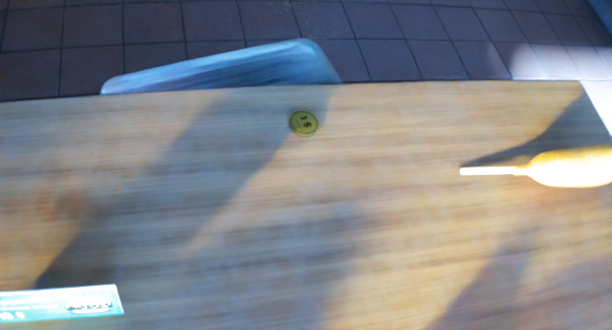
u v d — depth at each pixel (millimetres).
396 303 380
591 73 2111
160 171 396
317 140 443
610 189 492
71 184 373
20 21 1593
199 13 1773
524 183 469
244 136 429
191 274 359
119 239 360
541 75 2012
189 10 1771
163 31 1694
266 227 391
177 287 352
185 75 819
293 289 370
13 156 374
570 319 403
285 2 1895
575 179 452
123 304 337
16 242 341
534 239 438
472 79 1902
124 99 423
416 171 449
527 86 543
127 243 360
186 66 831
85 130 400
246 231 385
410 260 402
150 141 408
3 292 271
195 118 428
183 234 373
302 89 469
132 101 424
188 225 378
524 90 538
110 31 1649
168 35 1689
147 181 389
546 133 511
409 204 429
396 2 2039
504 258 421
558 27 2234
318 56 906
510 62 2006
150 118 419
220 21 1773
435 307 385
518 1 2263
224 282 361
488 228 434
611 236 460
